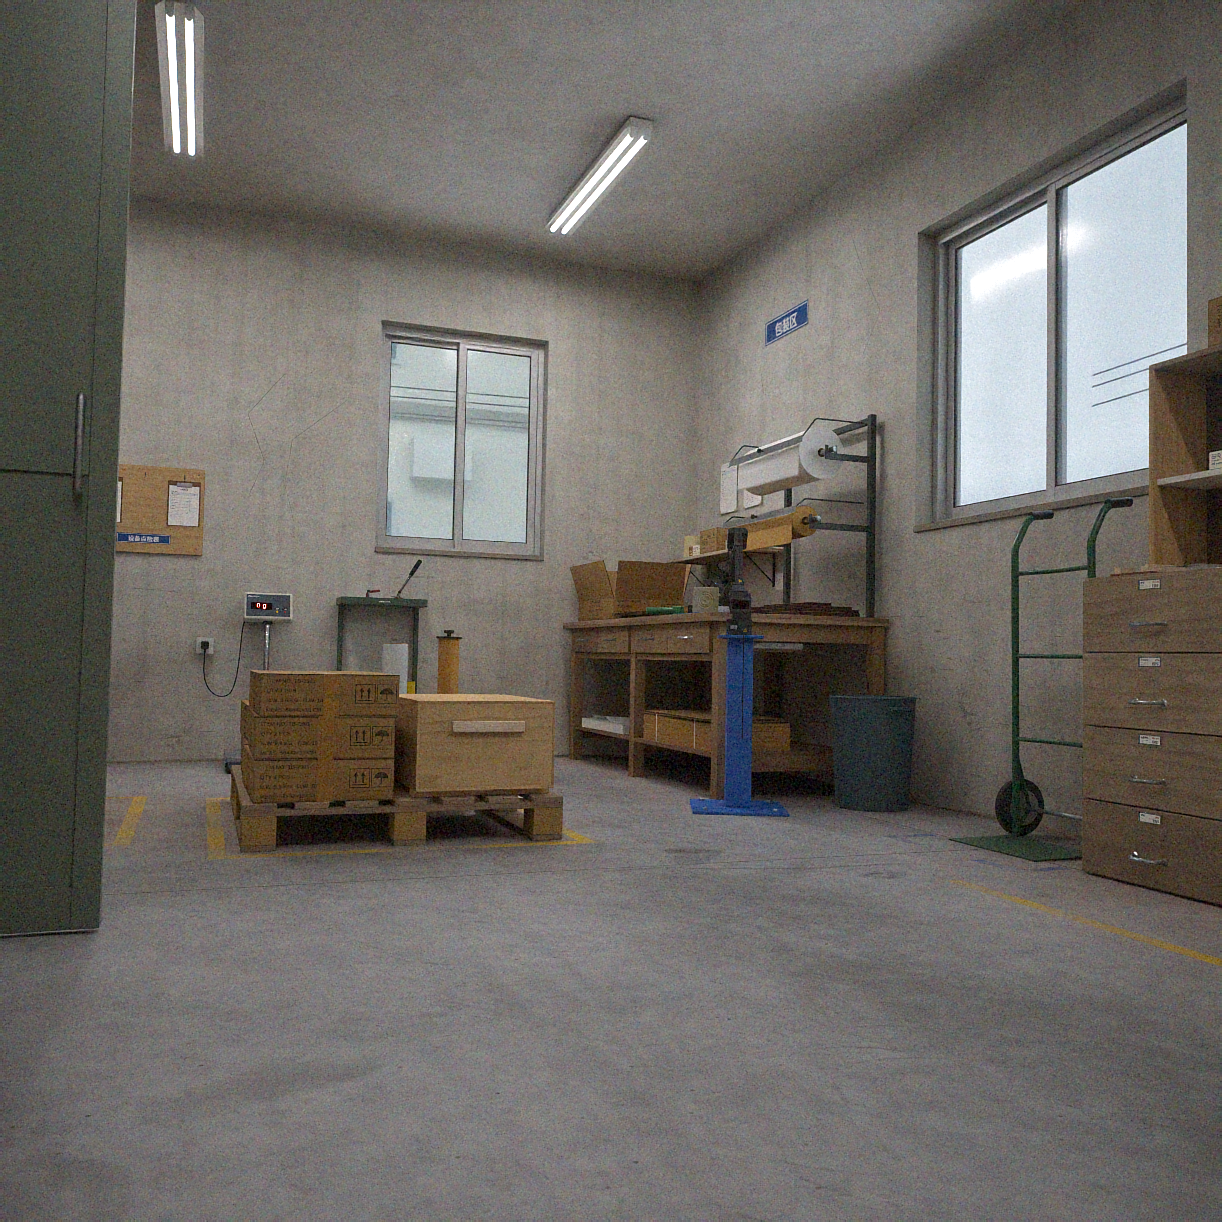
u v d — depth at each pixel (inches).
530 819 140.63
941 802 178.19
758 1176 49.75
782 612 190.39
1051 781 155.46
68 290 90.84
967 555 174.21
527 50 170.50
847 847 138.89
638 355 266.57
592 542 260.75
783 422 231.47
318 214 235.95
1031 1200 48.07
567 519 258.72
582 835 143.97
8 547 88.65
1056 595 155.77
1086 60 153.97
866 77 176.37
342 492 240.50
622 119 191.67
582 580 246.91
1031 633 160.20
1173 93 142.16
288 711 130.39
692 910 102.22
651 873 119.45
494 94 184.04
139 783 190.16
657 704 265.29
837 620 189.02
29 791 88.60
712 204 226.59
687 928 95.33
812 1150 52.51
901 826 157.82
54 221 90.64
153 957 83.09
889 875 121.09
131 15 93.05
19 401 89.28
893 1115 56.78
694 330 272.14
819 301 219.42
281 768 129.57
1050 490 162.86
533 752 141.37
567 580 258.22
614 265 262.87
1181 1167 51.57
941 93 180.85
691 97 183.71
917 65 172.56
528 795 141.84
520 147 202.98
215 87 183.69
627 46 168.82
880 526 196.92
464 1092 58.61
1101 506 148.52
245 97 186.79
